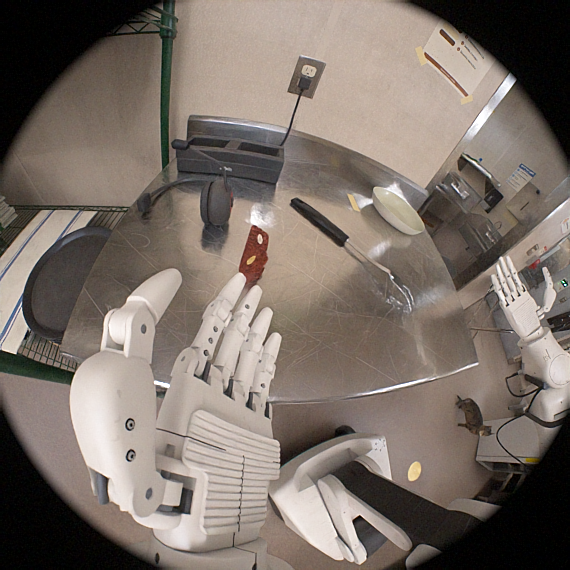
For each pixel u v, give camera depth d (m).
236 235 0.302
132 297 0.054
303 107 0.392
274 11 0.167
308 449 0.681
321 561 0.418
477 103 0.253
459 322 0.369
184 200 0.314
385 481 0.363
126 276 0.213
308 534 0.349
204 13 0.154
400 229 0.456
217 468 0.057
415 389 1.215
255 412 0.109
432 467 0.852
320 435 0.914
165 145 0.390
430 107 0.320
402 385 0.243
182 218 0.291
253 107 0.389
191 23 0.167
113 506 0.357
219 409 0.084
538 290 1.531
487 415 1.218
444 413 1.143
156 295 0.058
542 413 0.129
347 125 0.429
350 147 0.490
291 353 0.230
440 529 0.140
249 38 0.220
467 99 0.256
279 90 0.348
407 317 0.317
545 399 0.131
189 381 0.082
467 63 0.177
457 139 0.375
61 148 0.315
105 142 0.369
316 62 0.274
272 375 0.153
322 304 0.279
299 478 0.514
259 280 0.271
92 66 0.170
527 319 0.201
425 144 0.428
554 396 0.122
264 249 0.272
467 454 0.932
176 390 0.076
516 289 0.234
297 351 0.233
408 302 0.338
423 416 1.098
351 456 0.627
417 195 0.563
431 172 0.510
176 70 0.259
